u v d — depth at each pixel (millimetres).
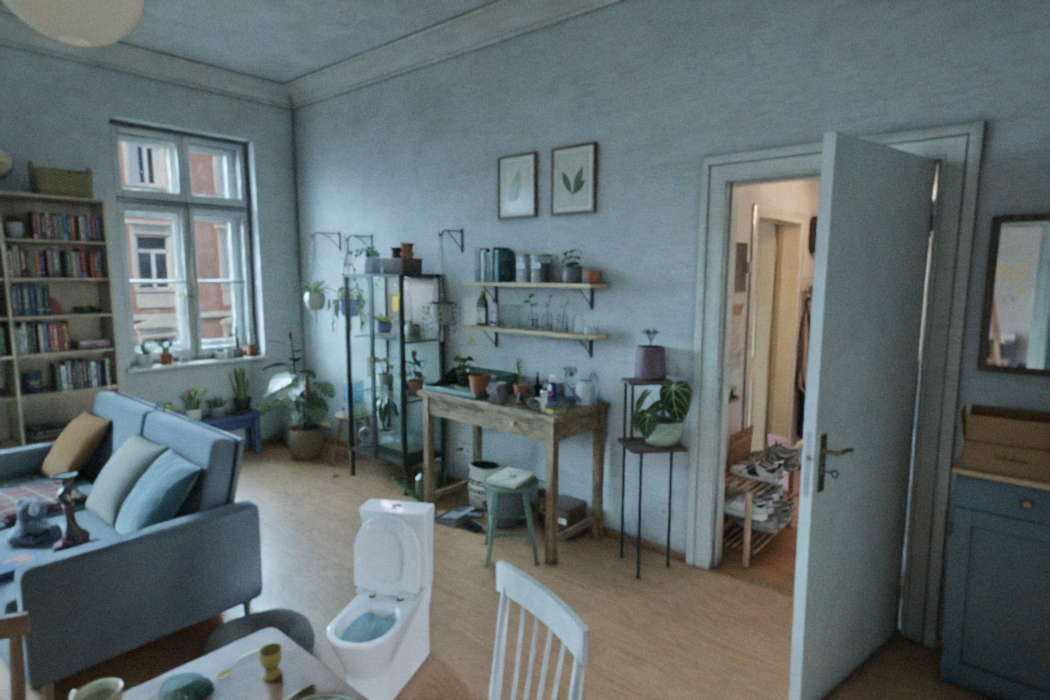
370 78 4965
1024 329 2439
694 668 2577
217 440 2815
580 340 3714
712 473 3353
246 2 3885
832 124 2821
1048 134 2354
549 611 1493
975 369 2562
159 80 4957
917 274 2577
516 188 4067
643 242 3506
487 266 4096
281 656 1373
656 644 2738
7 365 4316
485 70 4172
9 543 2736
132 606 2472
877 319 2376
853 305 2235
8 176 4321
